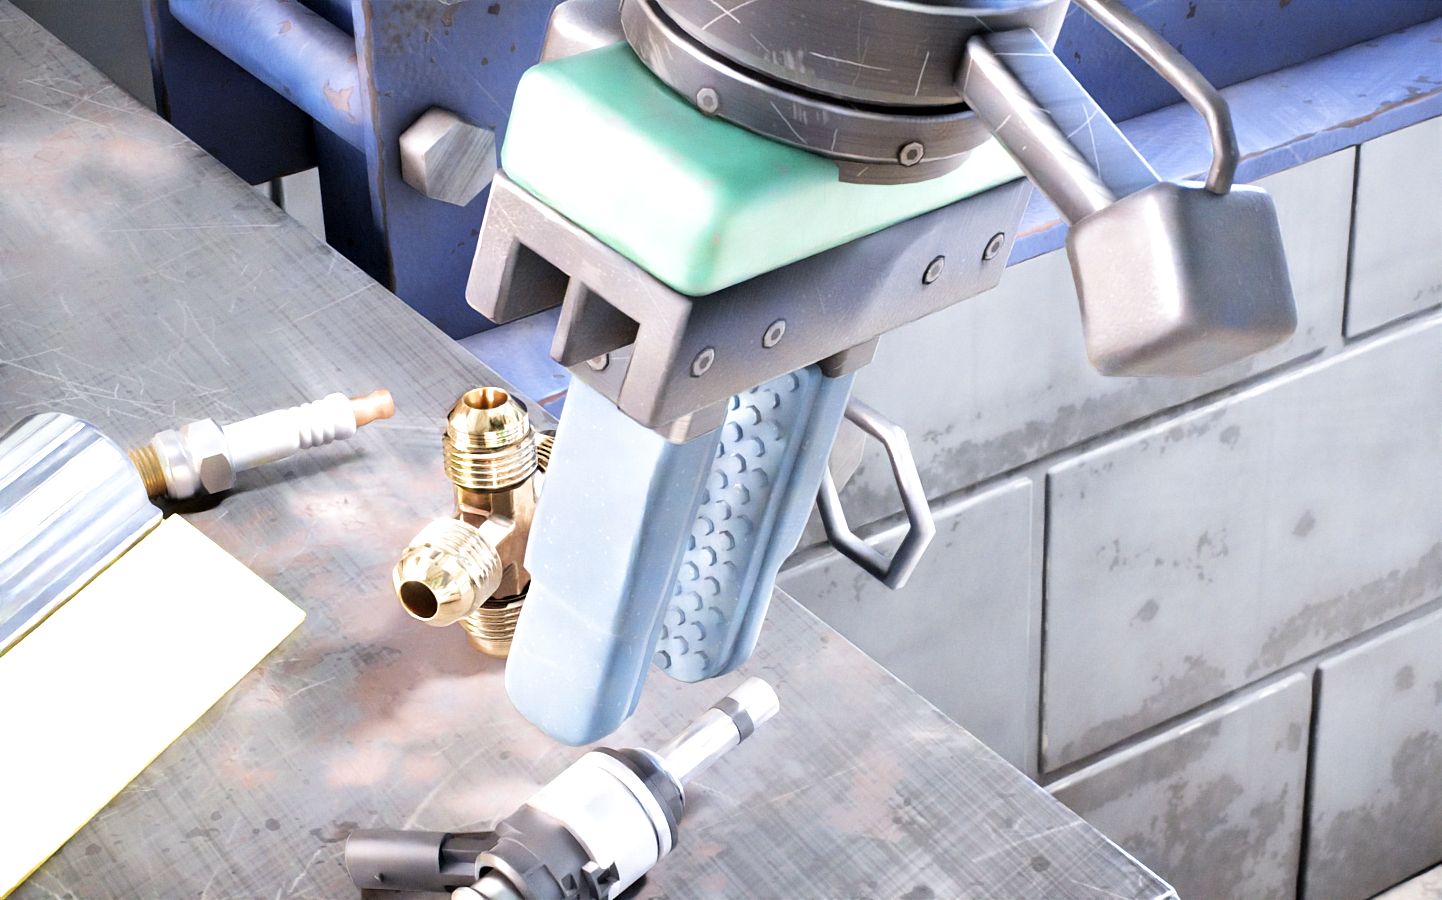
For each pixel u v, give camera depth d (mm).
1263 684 1749
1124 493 1611
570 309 396
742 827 500
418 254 743
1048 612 1617
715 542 457
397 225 736
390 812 506
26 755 508
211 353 644
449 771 516
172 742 525
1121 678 1671
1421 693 1829
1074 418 1565
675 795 482
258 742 524
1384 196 1629
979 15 378
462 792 510
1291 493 1688
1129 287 361
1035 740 1658
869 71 378
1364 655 1782
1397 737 1834
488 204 400
